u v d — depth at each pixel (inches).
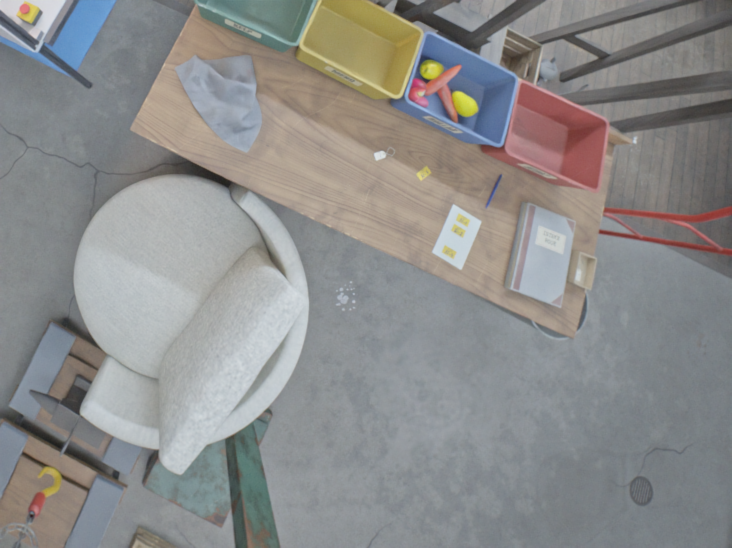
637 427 64.60
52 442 65.78
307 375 68.98
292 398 67.90
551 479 62.75
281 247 50.17
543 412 65.98
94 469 61.29
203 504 59.96
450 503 62.25
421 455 64.65
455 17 71.22
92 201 77.90
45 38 54.75
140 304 56.63
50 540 57.79
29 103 83.16
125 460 60.68
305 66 49.95
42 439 62.79
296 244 75.56
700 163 78.38
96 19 78.33
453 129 44.35
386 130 47.75
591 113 42.55
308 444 65.63
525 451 64.24
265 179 46.37
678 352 68.01
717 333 68.70
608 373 67.45
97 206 77.65
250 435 53.10
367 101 48.73
